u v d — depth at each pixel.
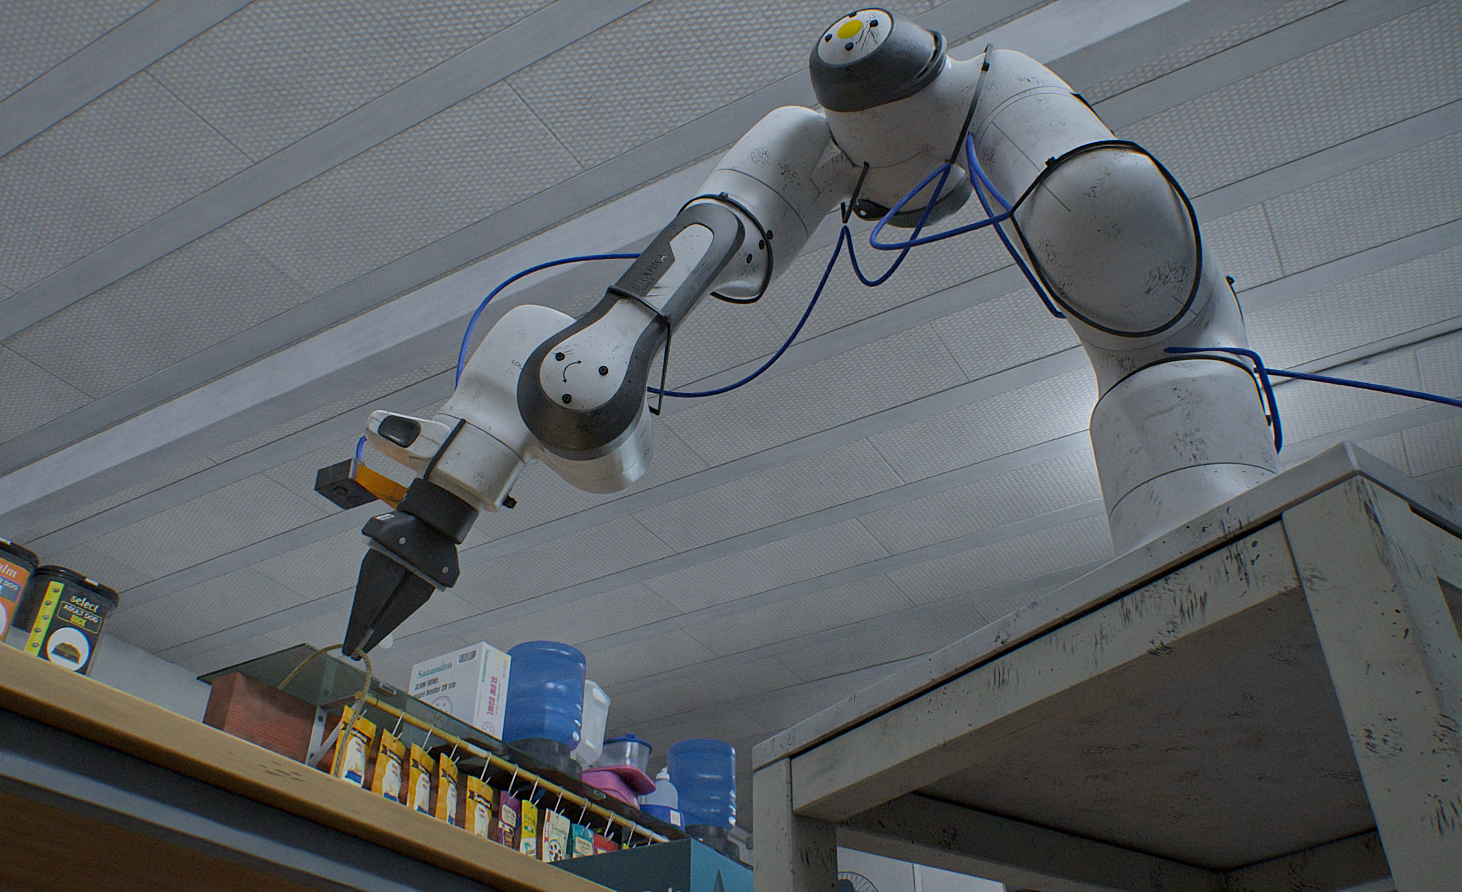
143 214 3.343
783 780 0.672
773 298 3.653
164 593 5.107
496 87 3.008
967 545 4.859
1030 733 0.569
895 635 5.517
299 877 0.694
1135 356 0.862
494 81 2.990
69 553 4.835
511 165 3.215
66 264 3.500
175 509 4.578
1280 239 3.475
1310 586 0.450
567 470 1.010
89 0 2.796
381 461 4.333
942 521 4.712
